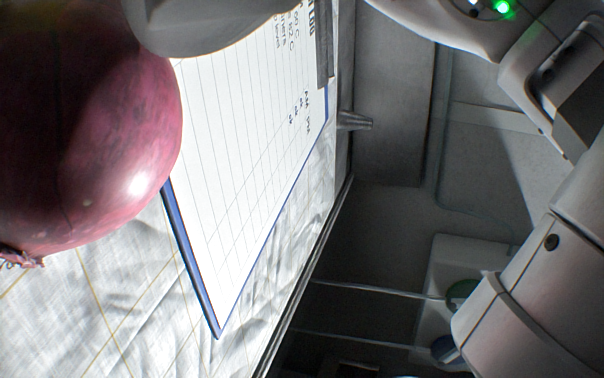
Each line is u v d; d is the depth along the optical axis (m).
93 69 0.082
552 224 0.126
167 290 0.251
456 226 0.805
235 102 0.291
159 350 0.248
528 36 0.146
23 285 0.141
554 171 0.691
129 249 0.210
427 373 1.048
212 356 0.326
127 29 0.093
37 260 0.102
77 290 0.173
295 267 0.526
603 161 0.115
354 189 0.825
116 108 0.087
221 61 0.261
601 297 0.106
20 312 0.139
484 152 0.715
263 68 0.326
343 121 0.612
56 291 0.160
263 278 0.419
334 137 0.619
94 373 0.187
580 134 0.130
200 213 0.269
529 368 0.111
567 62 0.143
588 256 0.110
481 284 0.143
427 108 0.683
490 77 0.646
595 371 0.107
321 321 1.042
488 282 0.138
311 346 1.106
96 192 0.089
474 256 0.757
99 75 0.083
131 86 0.090
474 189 0.756
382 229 0.855
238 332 0.374
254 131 0.331
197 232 0.269
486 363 0.120
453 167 0.746
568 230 0.119
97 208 0.093
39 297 0.150
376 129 0.726
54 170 0.080
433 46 0.627
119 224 0.107
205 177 0.268
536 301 0.119
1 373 0.128
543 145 0.675
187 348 0.284
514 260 0.139
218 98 0.267
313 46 0.438
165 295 0.249
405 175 0.756
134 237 0.213
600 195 0.111
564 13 0.134
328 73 0.485
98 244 0.185
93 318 0.185
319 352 1.111
